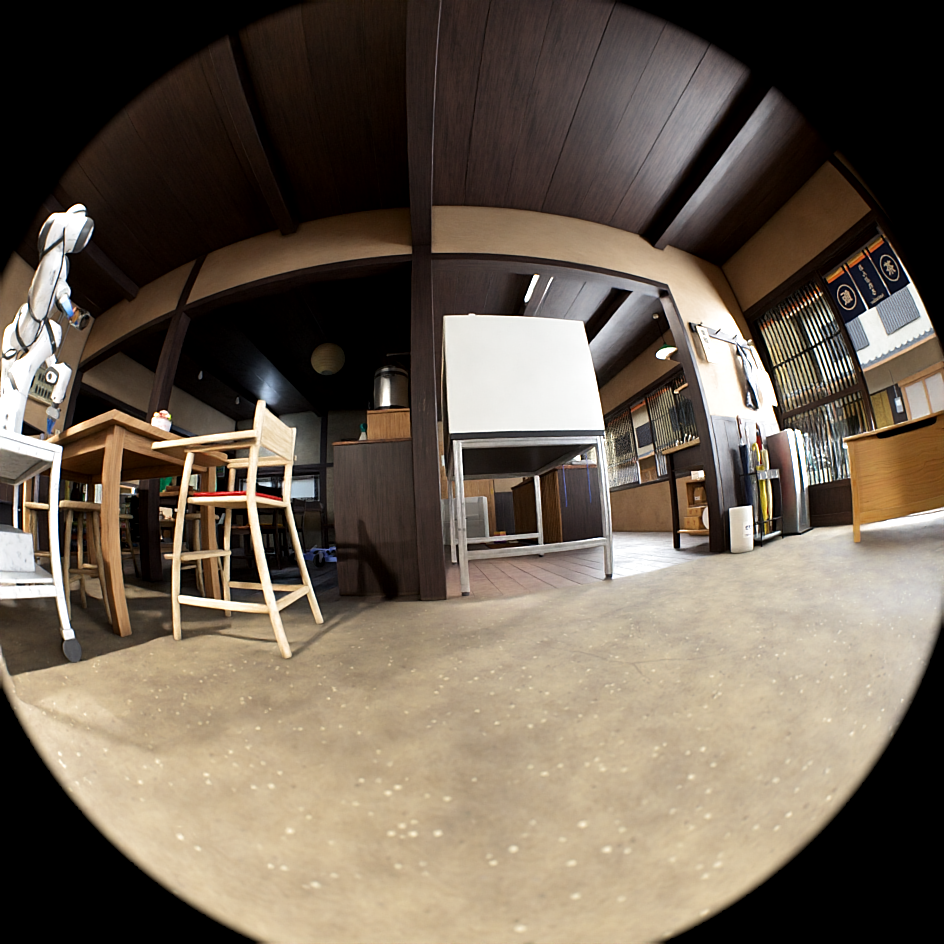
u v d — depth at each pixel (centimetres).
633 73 45.6
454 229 181.2
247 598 138.7
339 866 13.3
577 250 186.4
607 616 99.3
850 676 15.3
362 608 135.9
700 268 200.3
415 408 161.7
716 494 171.2
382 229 178.0
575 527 336.8
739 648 49.0
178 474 121.6
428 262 174.8
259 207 146.3
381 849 17.4
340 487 168.7
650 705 42.0
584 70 55.6
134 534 450.3
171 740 24.5
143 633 62.3
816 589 55.8
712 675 43.7
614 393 484.1
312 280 176.7
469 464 241.4
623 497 480.8
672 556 190.8
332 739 40.0
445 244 178.5
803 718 17.1
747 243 156.4
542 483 391.6
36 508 49.2
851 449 76.9
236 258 169.4
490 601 142.3
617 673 58.1
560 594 141.5
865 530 77.8
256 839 13.4
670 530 360.4
